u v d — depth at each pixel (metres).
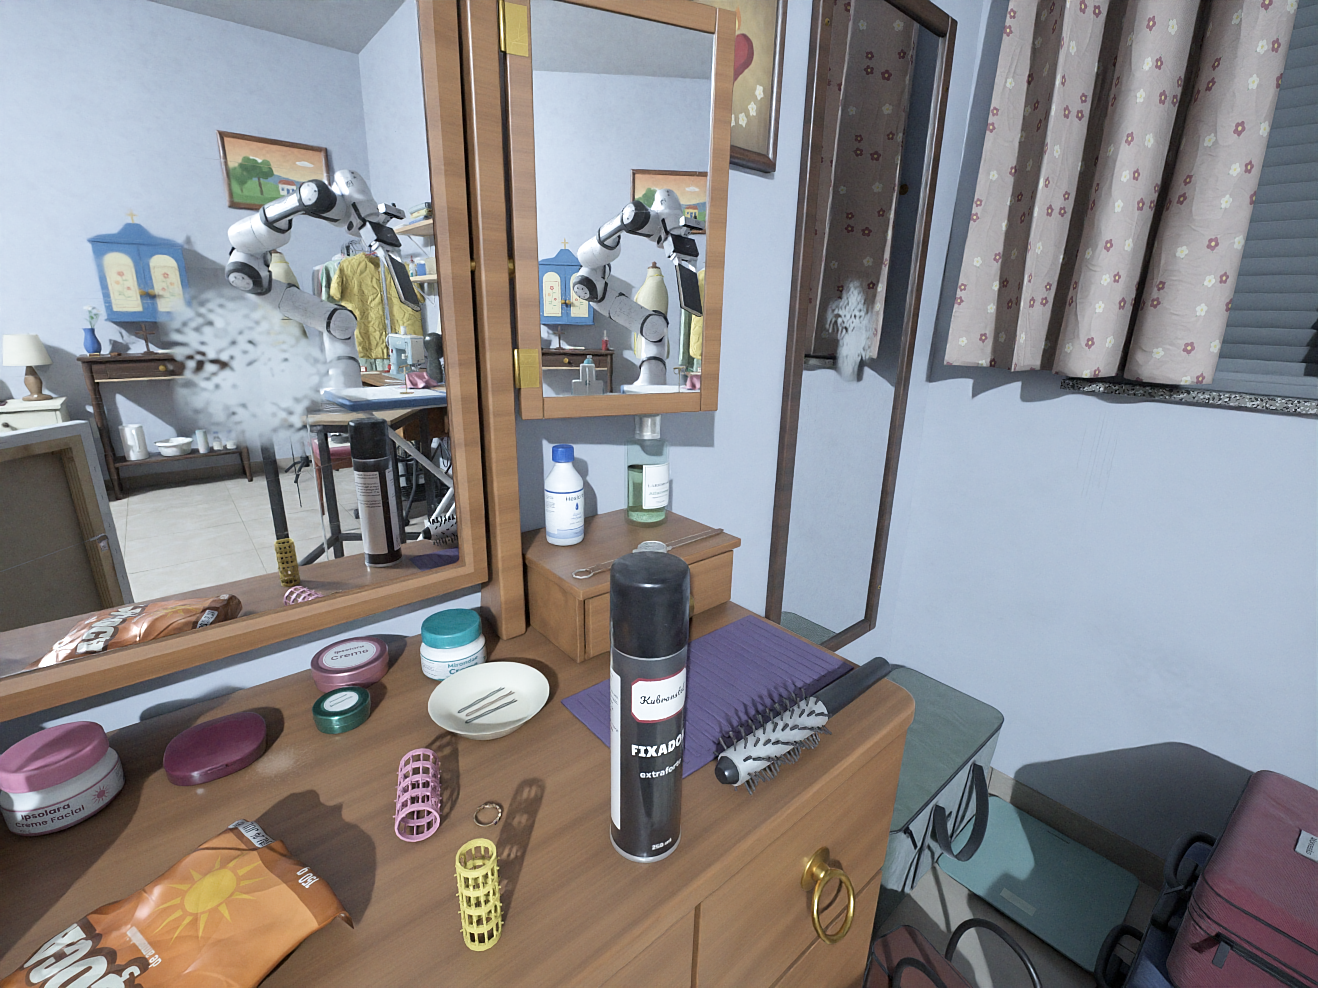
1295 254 1.006
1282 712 1.026
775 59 0.844
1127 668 1.196
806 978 0.583
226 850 0.367
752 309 0.958
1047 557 1.276
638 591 0.353
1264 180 1.018
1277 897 0.706
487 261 0.568
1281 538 0.992
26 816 0.407
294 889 0.350
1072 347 1.046
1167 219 0.964
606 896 0.386
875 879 0.647
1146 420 1.106
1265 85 0.846
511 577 0.667
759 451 1.053
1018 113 1.125
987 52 1.200
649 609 0.355
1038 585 1.300
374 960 0.344
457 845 0.421
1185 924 0.773
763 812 0.455
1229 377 1.027
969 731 1.258
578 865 0.408
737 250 0.906
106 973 0.299
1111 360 1.058
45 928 0.354
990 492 1.345
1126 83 0.927
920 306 1.302
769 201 0.927
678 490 0.943
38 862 0.396
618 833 0.414
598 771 0.492
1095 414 1.166
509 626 0.681
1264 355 1.055
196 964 0.310
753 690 0.599
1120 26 1.011
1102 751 1.255
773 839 0.453
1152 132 0.946
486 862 0.358
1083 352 1.031
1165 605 1.131
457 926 0.365
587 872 0.403
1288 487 0.975
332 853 0.411
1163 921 0.855
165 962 0.309
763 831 0.441
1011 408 1.282
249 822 0.392
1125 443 1.137
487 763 0.498
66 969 0.298
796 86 0.907
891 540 1.471
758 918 0.482
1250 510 1.016
